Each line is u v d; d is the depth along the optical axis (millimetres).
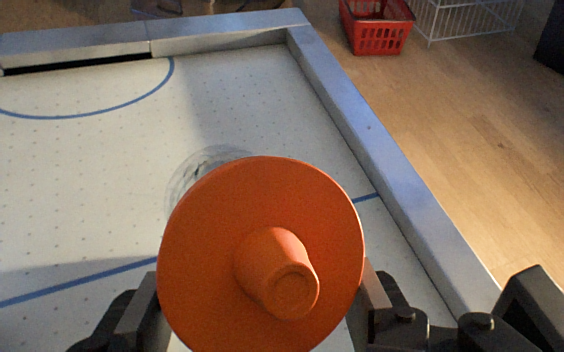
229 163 139
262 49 875
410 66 2333
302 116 743
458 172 1794
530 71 2468
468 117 2076
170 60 807
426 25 2701
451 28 2718
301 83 811
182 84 761
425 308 520
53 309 461
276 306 101
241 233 129
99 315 463
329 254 137
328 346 473
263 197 133
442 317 515
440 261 530
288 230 131
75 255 508
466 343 115
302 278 104
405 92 2153
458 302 503
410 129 1952
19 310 456
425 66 2353
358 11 2712
